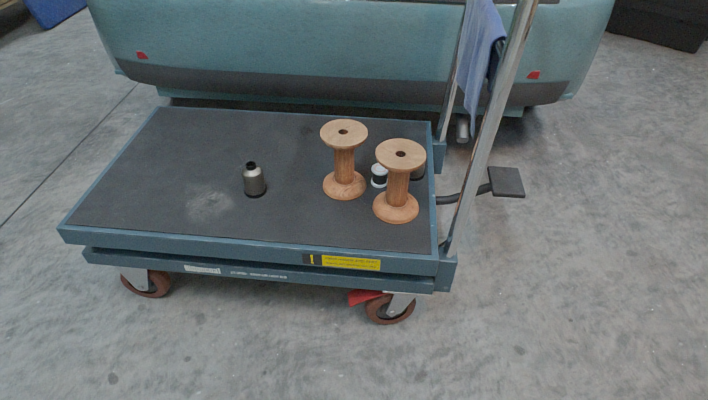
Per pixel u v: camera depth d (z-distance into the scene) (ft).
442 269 2.918
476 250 4.099
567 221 4.391
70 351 3.307
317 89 4.203
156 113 3.984
